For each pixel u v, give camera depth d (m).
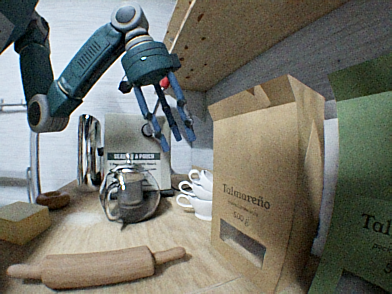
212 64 0.522
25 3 0.178
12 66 0.566
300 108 0.119
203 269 0.177
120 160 0.444
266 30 0.315
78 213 0.309
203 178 0.343
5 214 0.150
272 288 0.116
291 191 0.119
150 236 0.260
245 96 0.164
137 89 0.272
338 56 0.213
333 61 0.226
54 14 0.648
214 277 0.160
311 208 0.132
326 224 0.163
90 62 0.253
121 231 0.266
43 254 0.145
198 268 0.179
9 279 0.080
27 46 0.246
